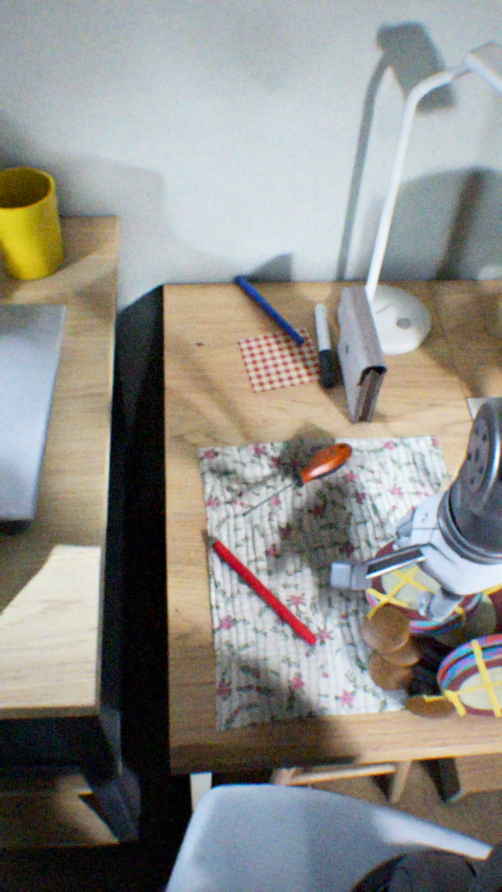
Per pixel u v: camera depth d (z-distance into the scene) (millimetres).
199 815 483
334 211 935
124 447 1174
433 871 340
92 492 670
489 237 980
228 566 752
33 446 642
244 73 787
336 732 655
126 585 1425
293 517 790
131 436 1268
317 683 682
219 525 781
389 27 756
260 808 483
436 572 501
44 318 737
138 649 1349
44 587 613
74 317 805
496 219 957
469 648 612
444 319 981
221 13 736
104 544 656
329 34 759
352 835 474
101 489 673
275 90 804
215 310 978
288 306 986
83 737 684
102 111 811
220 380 904
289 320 970
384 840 472
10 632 588
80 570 623
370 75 796
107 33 744
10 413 663
